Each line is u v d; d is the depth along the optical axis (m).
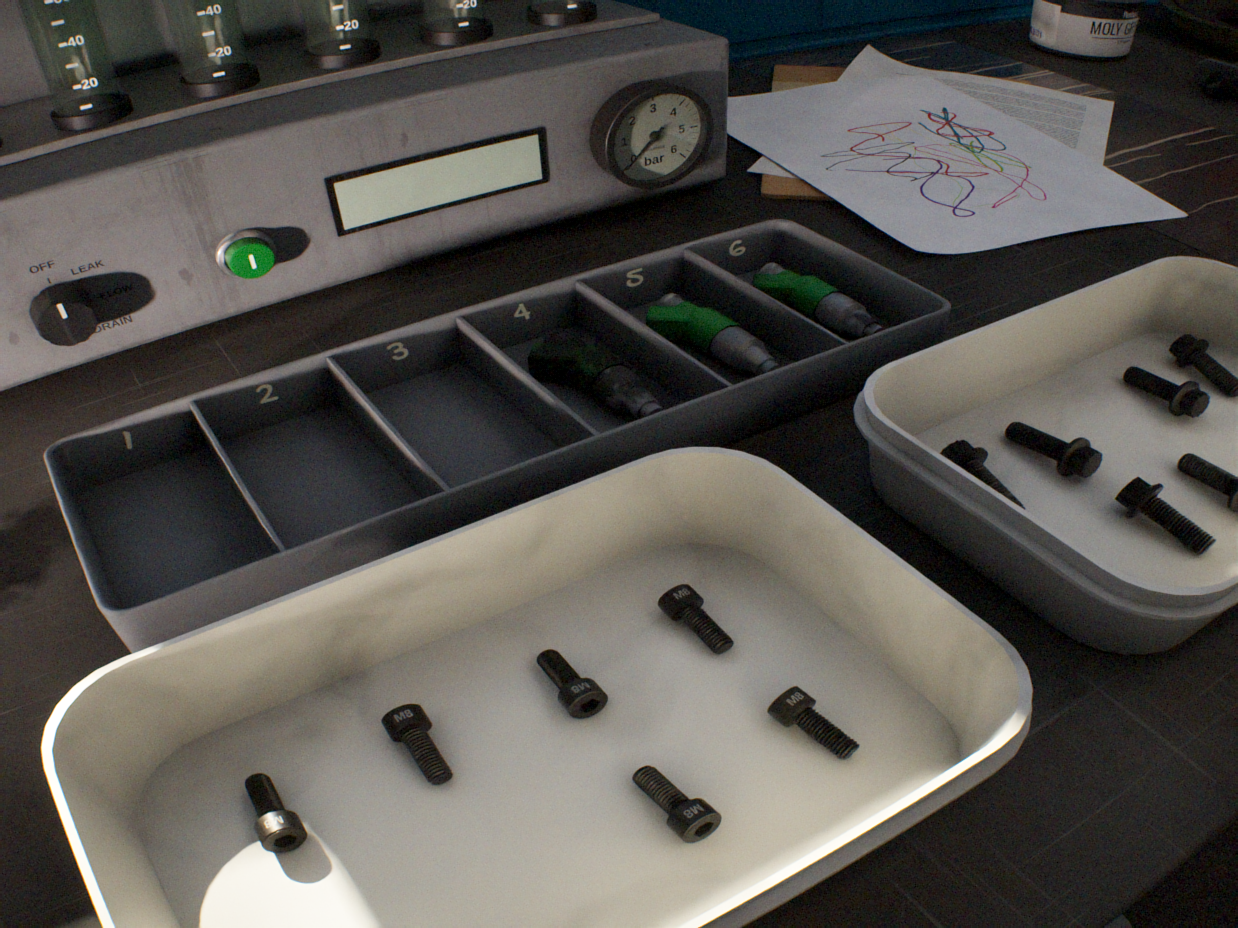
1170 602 0.291
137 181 0.428
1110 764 0.292
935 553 0.368
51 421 0.446
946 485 0.340
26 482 0.411
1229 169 0.663
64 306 0.428
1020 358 0.428
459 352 0.462
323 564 0.340
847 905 0.260
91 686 0.267
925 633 0.300
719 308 0.492
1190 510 0.376
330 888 0.263
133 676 0.277
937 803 0.244
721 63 0.556
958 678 0.294
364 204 0.498
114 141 0.450
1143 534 0.367
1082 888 0.259
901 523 0.381
